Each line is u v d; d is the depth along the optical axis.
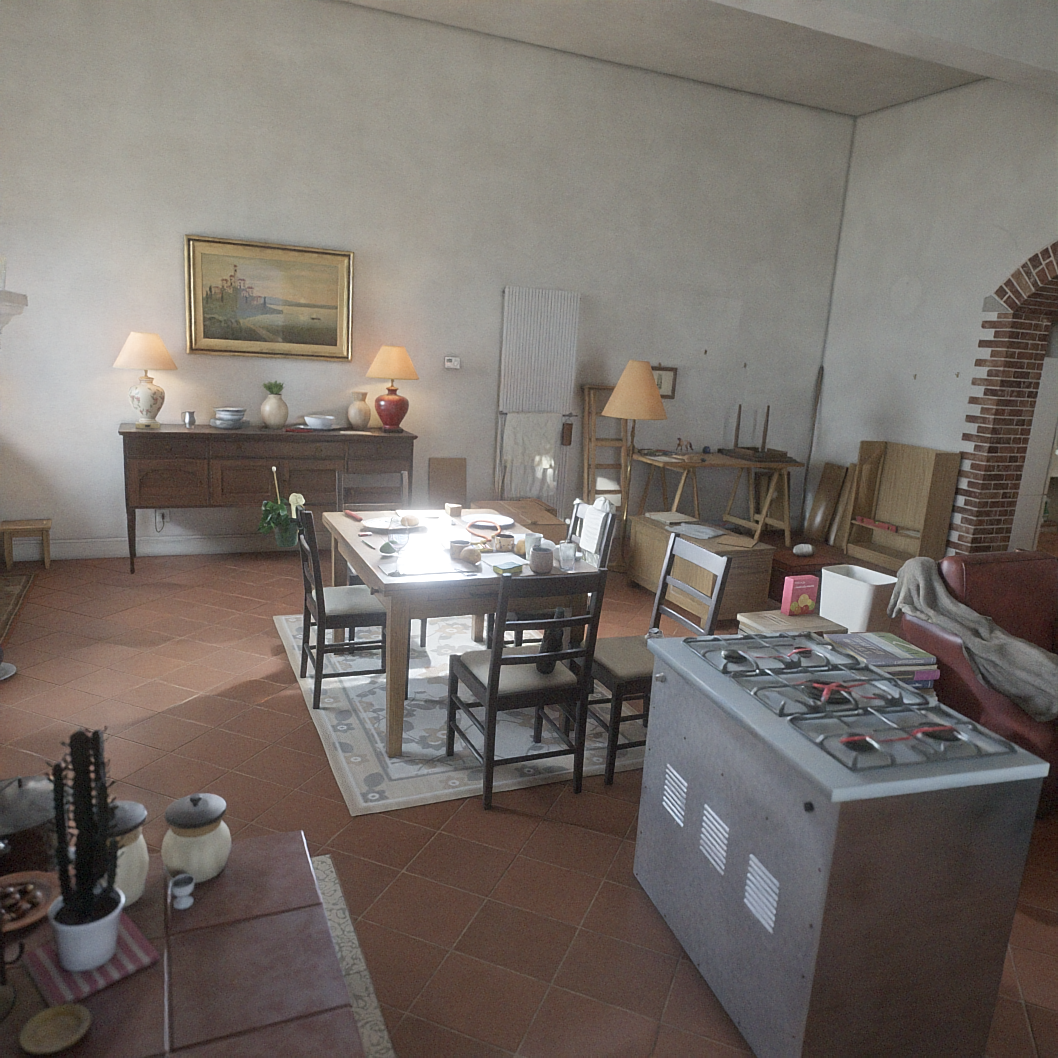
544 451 6.990
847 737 1.941
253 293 5.943
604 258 7.004
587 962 2.322
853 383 7.817
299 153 5.894
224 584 5.521
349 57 5.885
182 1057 1.508
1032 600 3.681
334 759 3.322
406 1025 2.069
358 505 4.716
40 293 5.461
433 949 2.333
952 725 2.064
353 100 5.957
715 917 2.226
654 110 6.889
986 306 6.534
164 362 5.506
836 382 8.012
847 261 7.839
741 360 7.786
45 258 5.430
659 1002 2.194
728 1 4.150
